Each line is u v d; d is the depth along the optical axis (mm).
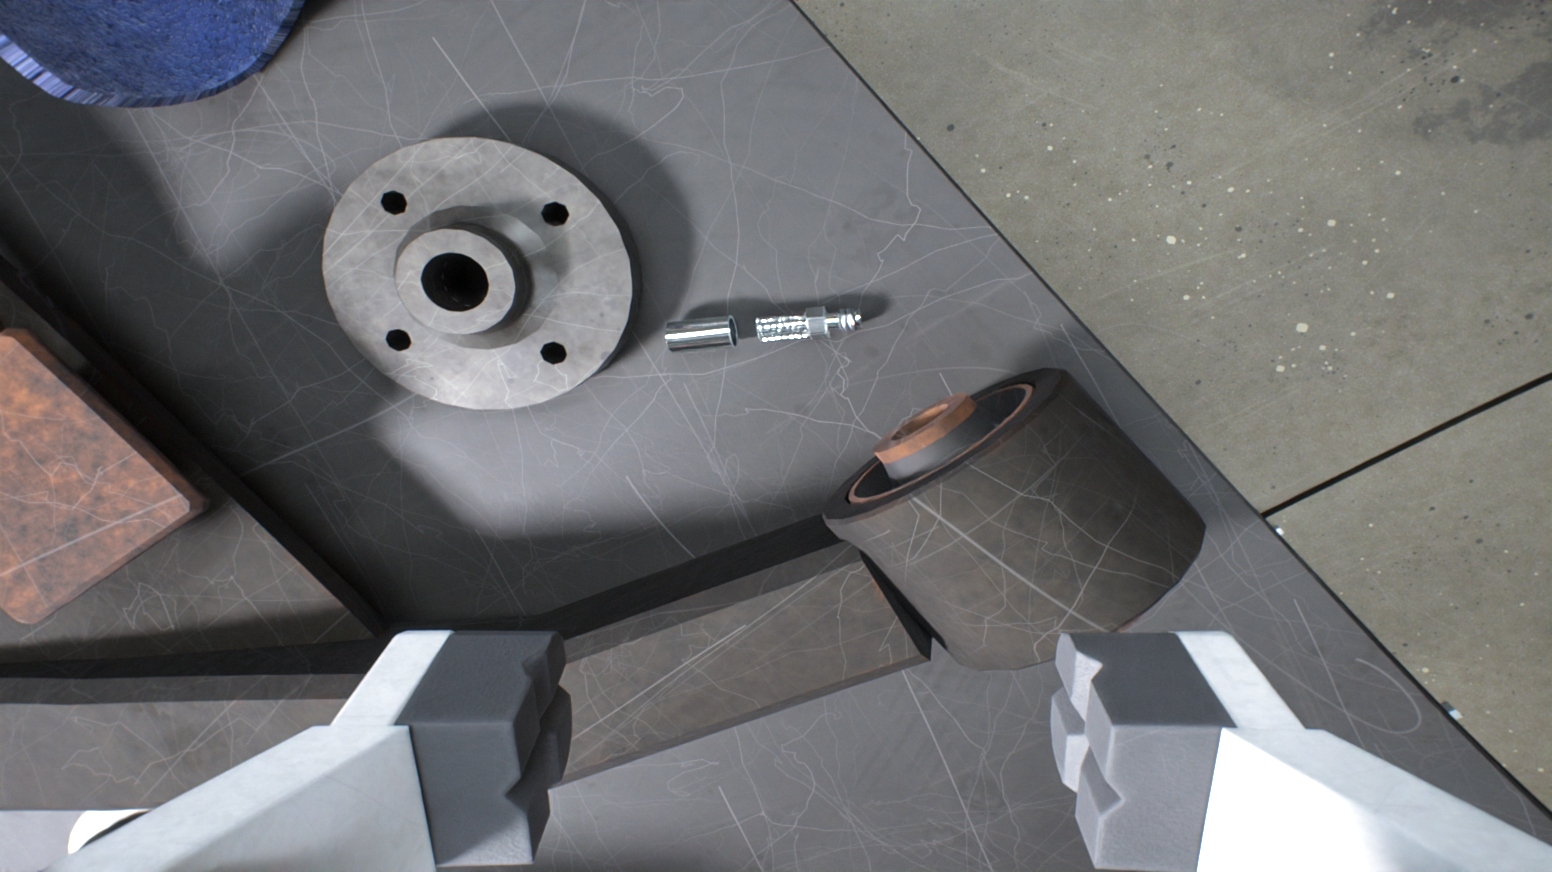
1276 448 1055
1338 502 1060
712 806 288
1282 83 966
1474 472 1031
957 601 198
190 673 250
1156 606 252
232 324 272
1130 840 88
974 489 188
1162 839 88
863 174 236
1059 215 1029
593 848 299
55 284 278
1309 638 248
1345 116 965
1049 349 239
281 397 276
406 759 85
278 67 252
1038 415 191
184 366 278
